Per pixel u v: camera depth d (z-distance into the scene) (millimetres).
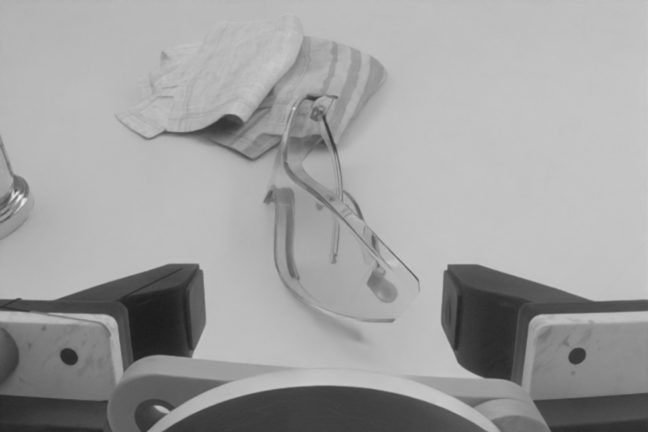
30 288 284
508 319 141
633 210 337
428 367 255
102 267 297
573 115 416
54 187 346
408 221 326
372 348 263
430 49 490
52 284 287
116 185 348
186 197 340
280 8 558
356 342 265
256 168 361
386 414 60
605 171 365
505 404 74
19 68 473
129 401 74
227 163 365
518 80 453
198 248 308
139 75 455
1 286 284
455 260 304
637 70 478
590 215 333
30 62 481
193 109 389
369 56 427
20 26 548
